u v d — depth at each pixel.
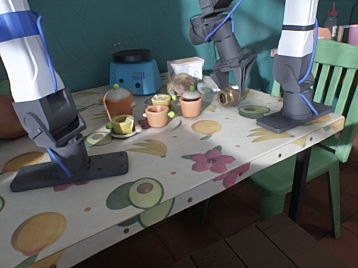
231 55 0.731
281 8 1.402
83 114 0.781
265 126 0.620
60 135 0.478
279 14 1.409
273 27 1.417
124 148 0.585
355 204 1.443
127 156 0.550
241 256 0.679
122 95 0.668
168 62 0.971
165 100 0.725
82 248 0.372
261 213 1.007
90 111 0.798
